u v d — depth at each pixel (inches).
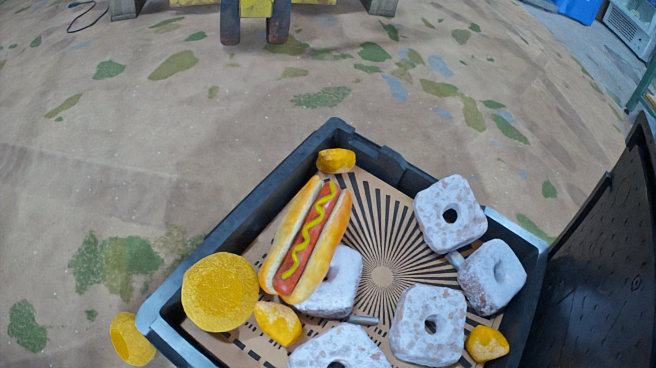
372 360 12.46
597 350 7.47
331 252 14.15
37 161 22.44
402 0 51.55
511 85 40.21
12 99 26.43
